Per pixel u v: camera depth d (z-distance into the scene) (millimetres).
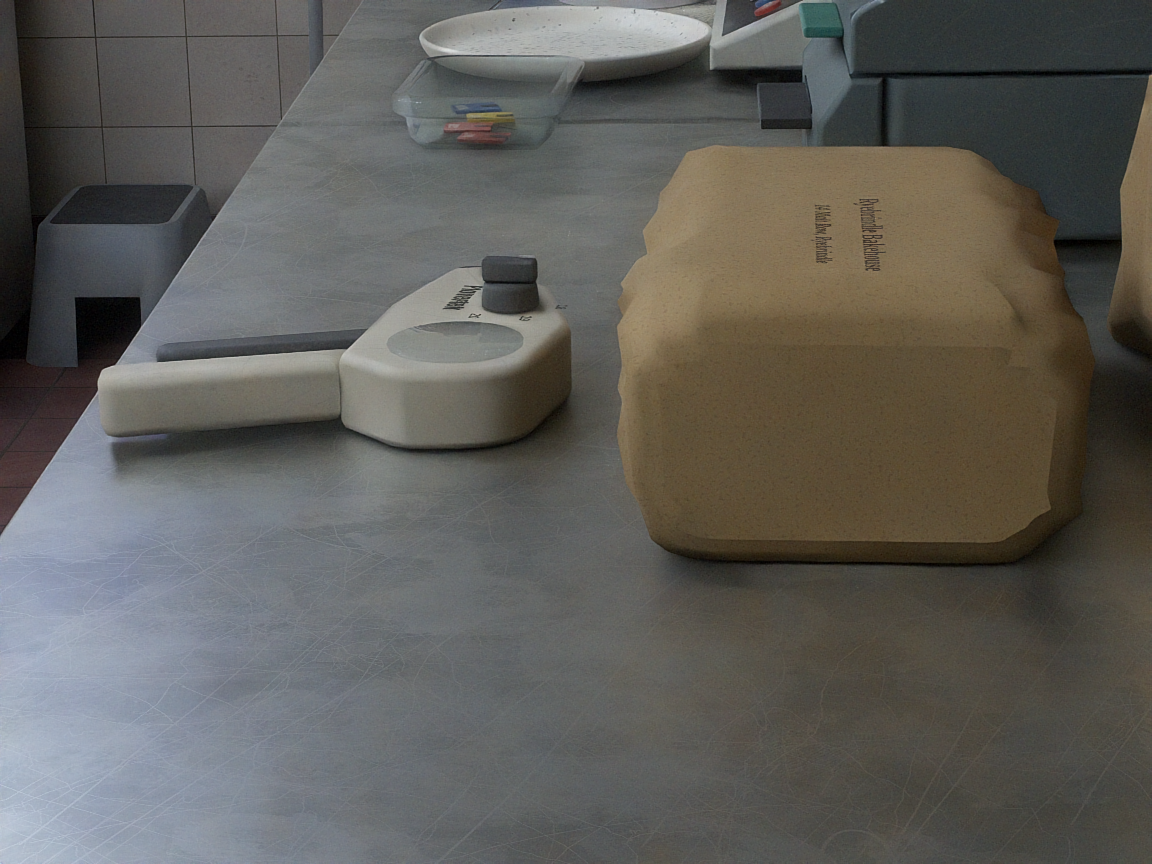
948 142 1441
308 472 1146
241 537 1075
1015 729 895
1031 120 1436
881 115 1441
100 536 1078
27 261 4517
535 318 1229
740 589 1015
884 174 1171
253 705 923
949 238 1067
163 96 4601
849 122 1440
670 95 1866
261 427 1203
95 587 1027
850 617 987
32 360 4373
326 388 1188
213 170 4638
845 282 1012
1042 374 1002
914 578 1022
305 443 1182
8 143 4395
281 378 1182
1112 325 1275
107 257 4324
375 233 1523
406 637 977
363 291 1410
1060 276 1087
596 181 1631
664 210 1177
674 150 1706
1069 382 1004
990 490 1016
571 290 1405
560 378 1214
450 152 1711
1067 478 1015
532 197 1596
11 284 4412
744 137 1738
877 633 973
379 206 1582
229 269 1455
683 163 1224
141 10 4557
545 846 822
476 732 900
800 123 1497
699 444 1019
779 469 1020
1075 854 812
